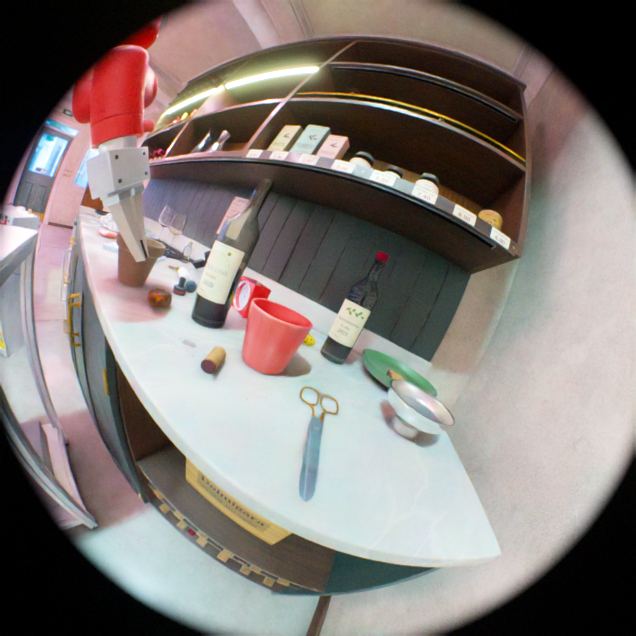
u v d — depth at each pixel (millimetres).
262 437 162
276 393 246
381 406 343
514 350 400
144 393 126
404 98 442
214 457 114
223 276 293
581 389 133
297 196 679
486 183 403
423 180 376
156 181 1015
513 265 509
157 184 1005
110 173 88
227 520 258
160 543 200
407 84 363
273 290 727
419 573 85
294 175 507
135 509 256
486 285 549
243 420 171
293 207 706
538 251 382
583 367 145
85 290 225
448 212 326
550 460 128
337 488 135
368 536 88
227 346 294
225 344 296
